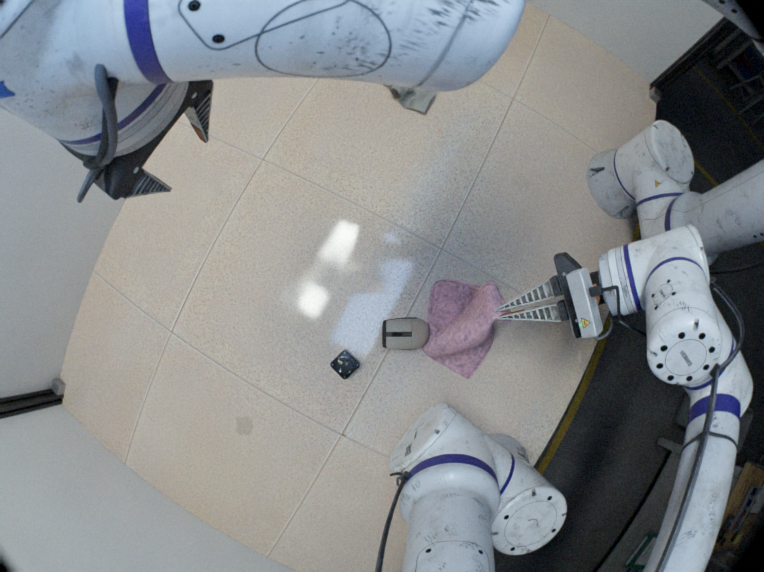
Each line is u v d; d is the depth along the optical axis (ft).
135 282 2.780
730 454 0.689
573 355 2.718
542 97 2.901
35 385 2.328
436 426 1.870
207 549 2.269
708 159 5.752
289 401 2.704
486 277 2.771
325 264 2.784
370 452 2.670
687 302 0.924
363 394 2.707
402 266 2.780
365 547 2.596
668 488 4.488
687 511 0.666
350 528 2.613
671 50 2.262
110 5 0.201
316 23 0.290
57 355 2.603
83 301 2.768
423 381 2.713
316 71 0.377
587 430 5.330
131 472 2.600
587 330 1.423
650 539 4.302
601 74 2.937
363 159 2.848
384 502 2.633
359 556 2.587
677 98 5.878
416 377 2.715
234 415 2.694
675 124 5.810
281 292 2.769
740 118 5.910
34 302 2.110
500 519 1.727
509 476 1.816
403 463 1.843
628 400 5.360
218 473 2.652
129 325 2.751
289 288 2.771
